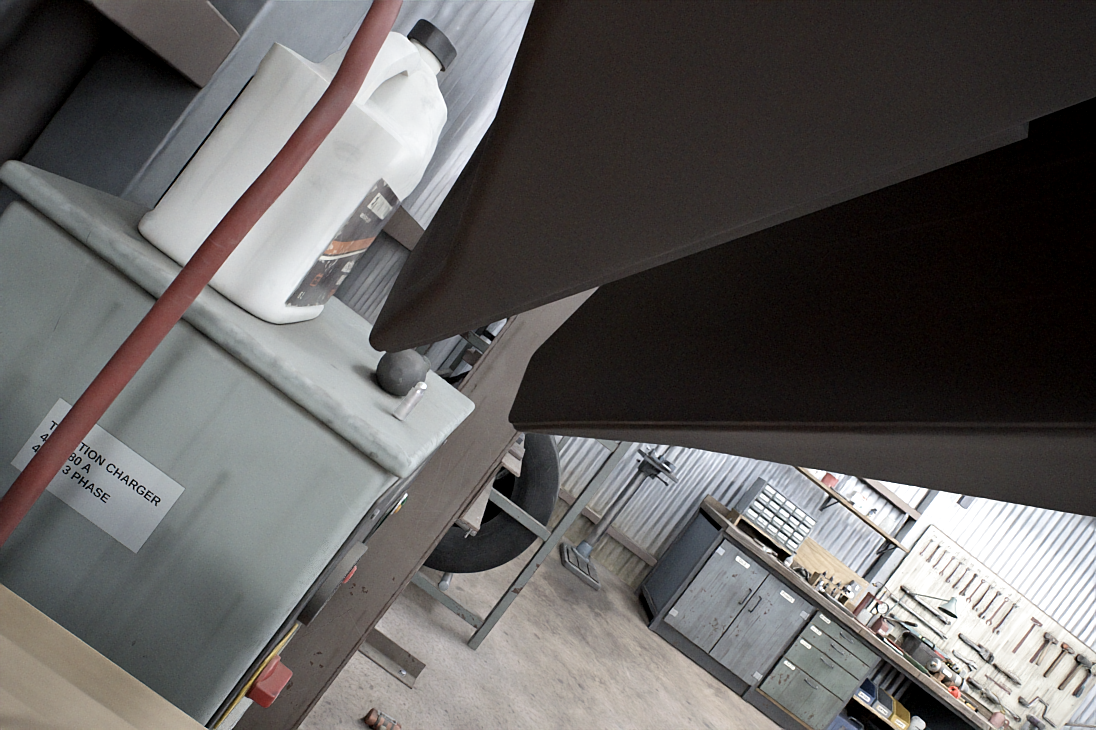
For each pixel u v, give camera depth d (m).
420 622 2.368
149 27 0.509
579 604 3.866
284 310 0.530
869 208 0.064
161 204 0.497
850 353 0.058
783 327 0.065
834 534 5.276
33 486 0.373
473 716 2.066
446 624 2.492
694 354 0.071
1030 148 0.056
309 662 1.209
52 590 0.467
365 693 1.804
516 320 1.201
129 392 0.464
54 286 0.459
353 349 0.674
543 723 2.330
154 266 0.455
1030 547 5.364
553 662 2.862
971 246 0.055
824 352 0.060
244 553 0.472
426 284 0.060
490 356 1.202
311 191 0.506
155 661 0.472
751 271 0.072
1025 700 5.259
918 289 0.056
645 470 4.681
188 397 0.466
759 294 0.069
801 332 0.063
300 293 0.537
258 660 0.496
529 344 1.204
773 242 0.071
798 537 4.934
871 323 0.058
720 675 4.506
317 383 0.470
